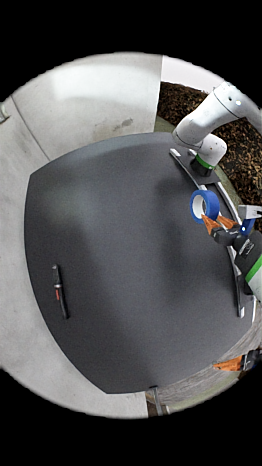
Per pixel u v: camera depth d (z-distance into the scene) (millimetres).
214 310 372
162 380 247
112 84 474
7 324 196
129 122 1243
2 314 204
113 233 473
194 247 453
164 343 345
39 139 888
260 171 704
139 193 518
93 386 278
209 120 145
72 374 286
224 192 495
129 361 318
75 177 555
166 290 413
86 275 432
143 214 491
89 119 989
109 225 481
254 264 107
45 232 479
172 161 579
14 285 397
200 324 359
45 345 339
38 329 387
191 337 343
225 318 349
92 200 513
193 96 762
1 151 302
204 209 497
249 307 336
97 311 395
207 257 440
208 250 447
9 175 485
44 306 389
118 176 546
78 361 305
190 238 463
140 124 1321
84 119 957
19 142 519
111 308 399
